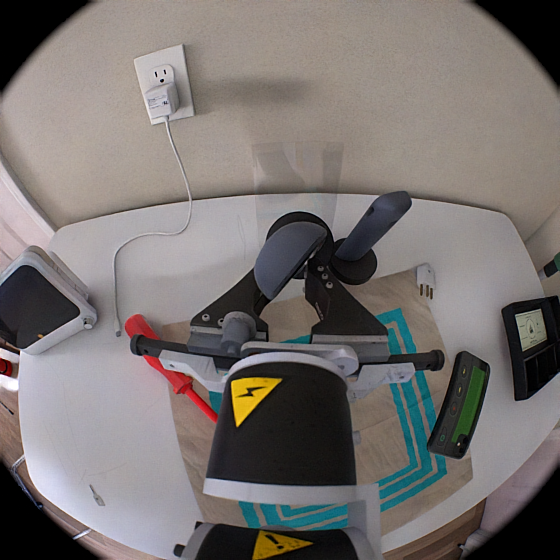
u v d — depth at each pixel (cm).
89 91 16.5
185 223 35.6
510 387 22.5
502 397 22.0
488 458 17.2
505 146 26.5
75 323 24.3
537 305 26.1
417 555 35.7
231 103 25.1
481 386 22.4
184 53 16.9
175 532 13.6
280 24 15.2
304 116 27.9
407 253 34.1
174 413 22.4
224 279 31.0
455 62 15.7
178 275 31.1
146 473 17.9
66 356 23.8
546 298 24.4
